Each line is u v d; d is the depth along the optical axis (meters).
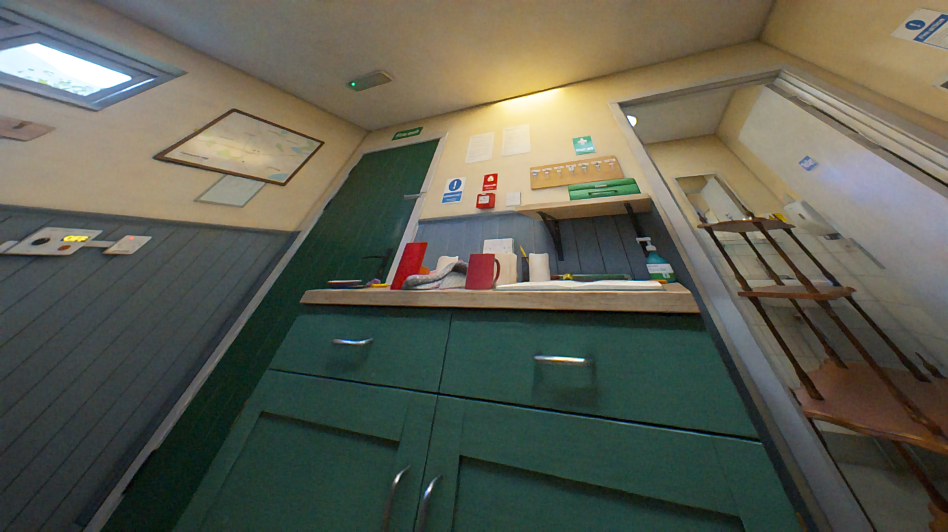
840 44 1.093
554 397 0.430
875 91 1.034
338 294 0.714
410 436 0.453
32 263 0.905
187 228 1.242
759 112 1.537
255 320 1.196
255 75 1.734
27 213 0.926
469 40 1.509
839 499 0.454
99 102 1.220
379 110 2.142
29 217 0.929
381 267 1.183
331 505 0.425
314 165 1.885
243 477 0.492
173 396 1.036
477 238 1.126
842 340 1.381
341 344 0.591
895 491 0.984
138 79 1.368
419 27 1.421
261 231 1.474
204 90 1.491
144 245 1.120
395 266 1.152
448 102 2.061
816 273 1.612
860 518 0.442
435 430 0.448
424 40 1.502
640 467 0.351
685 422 0.367
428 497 0.377
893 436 0.603
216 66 1.583
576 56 1.642
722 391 0.377
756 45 1.504
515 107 1.885
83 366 0.918
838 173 1.163
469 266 0.670
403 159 1.853
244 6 1.288
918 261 0.981
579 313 0.508
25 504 0.773
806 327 1.458
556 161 1.329
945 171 0.795
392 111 2.159
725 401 0.370
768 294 0.931
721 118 2.380
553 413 0.417
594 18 1.393
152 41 1.376
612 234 0.944
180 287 1.163
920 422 0.596
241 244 1.389
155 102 1.305
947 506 0.769
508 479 0.385
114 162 1.133
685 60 1.625
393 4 1.295
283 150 1.733
